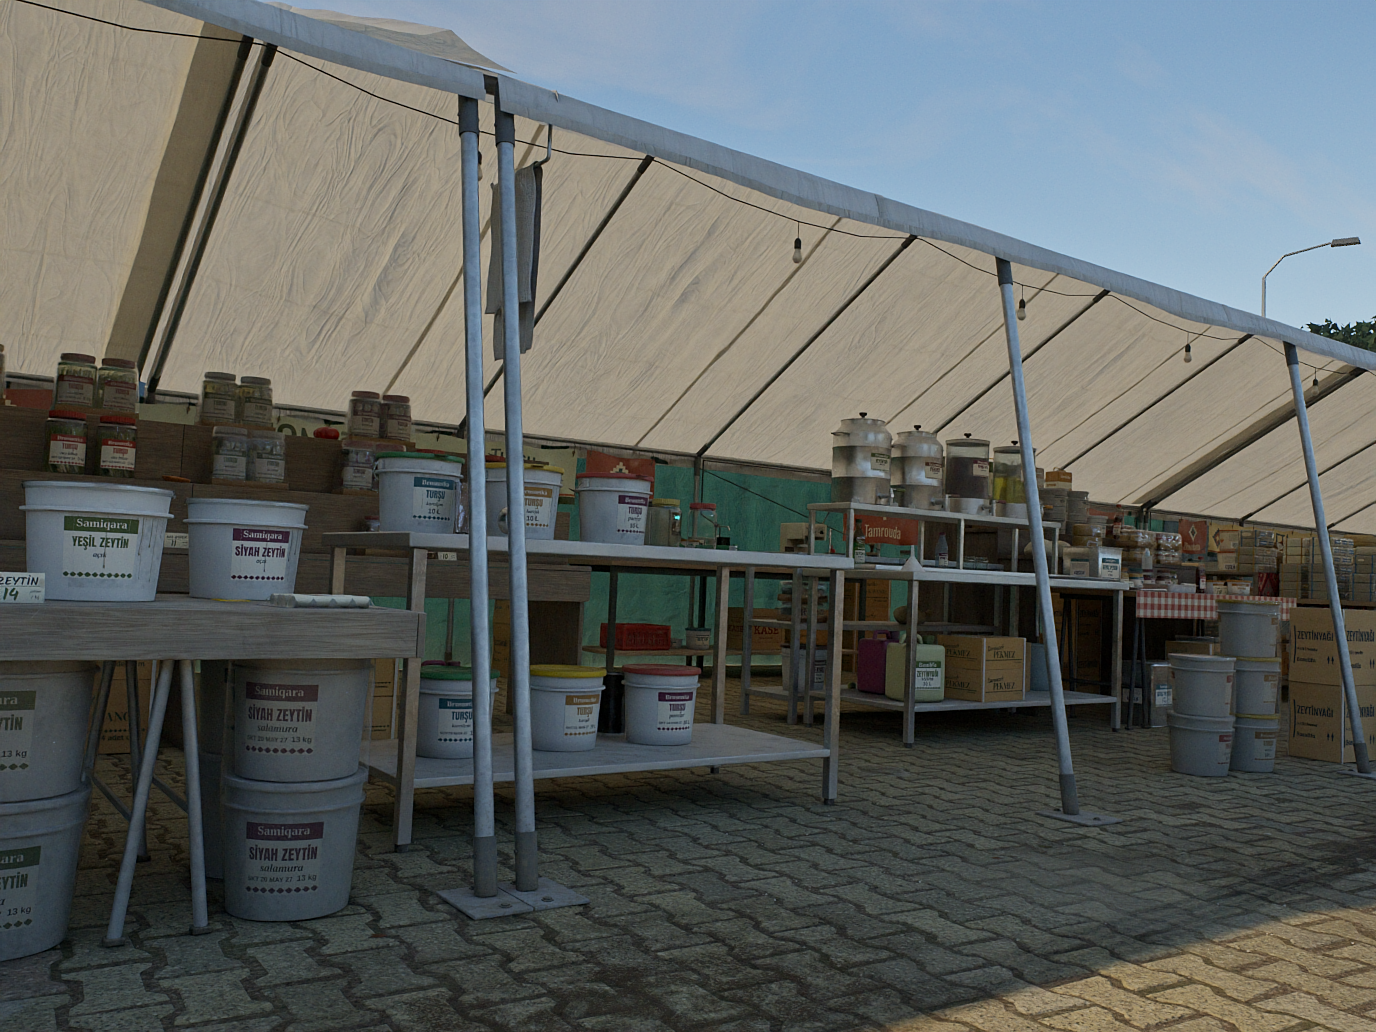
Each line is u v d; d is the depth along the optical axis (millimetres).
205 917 2167
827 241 7065
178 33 4638
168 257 5821
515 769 2570
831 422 9000
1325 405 11222
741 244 6822
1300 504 13591
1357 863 3175
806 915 2461
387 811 3297
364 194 5761
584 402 7889
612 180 6165
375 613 2294
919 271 7590
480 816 2486
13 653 1928
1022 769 4568
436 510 3304
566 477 8223
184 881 2513
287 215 5777
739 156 3338
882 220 3637
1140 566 7104
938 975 2119
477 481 2639
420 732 3188
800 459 9479
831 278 7420
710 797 3712
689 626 8840
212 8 2475
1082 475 11225
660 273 6902
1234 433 11325
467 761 3145
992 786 4146
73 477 4127
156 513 2257
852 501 5491
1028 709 6539
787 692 5852
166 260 5836
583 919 2358
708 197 6449
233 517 2573
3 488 3999
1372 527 15209
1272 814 3839
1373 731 5270
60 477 4103
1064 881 2835
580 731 3393
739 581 9220
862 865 2910
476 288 2740
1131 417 10329
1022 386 3928
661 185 6296
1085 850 3191
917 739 5318
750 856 2950
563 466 8213
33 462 4258
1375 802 4160
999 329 8448
